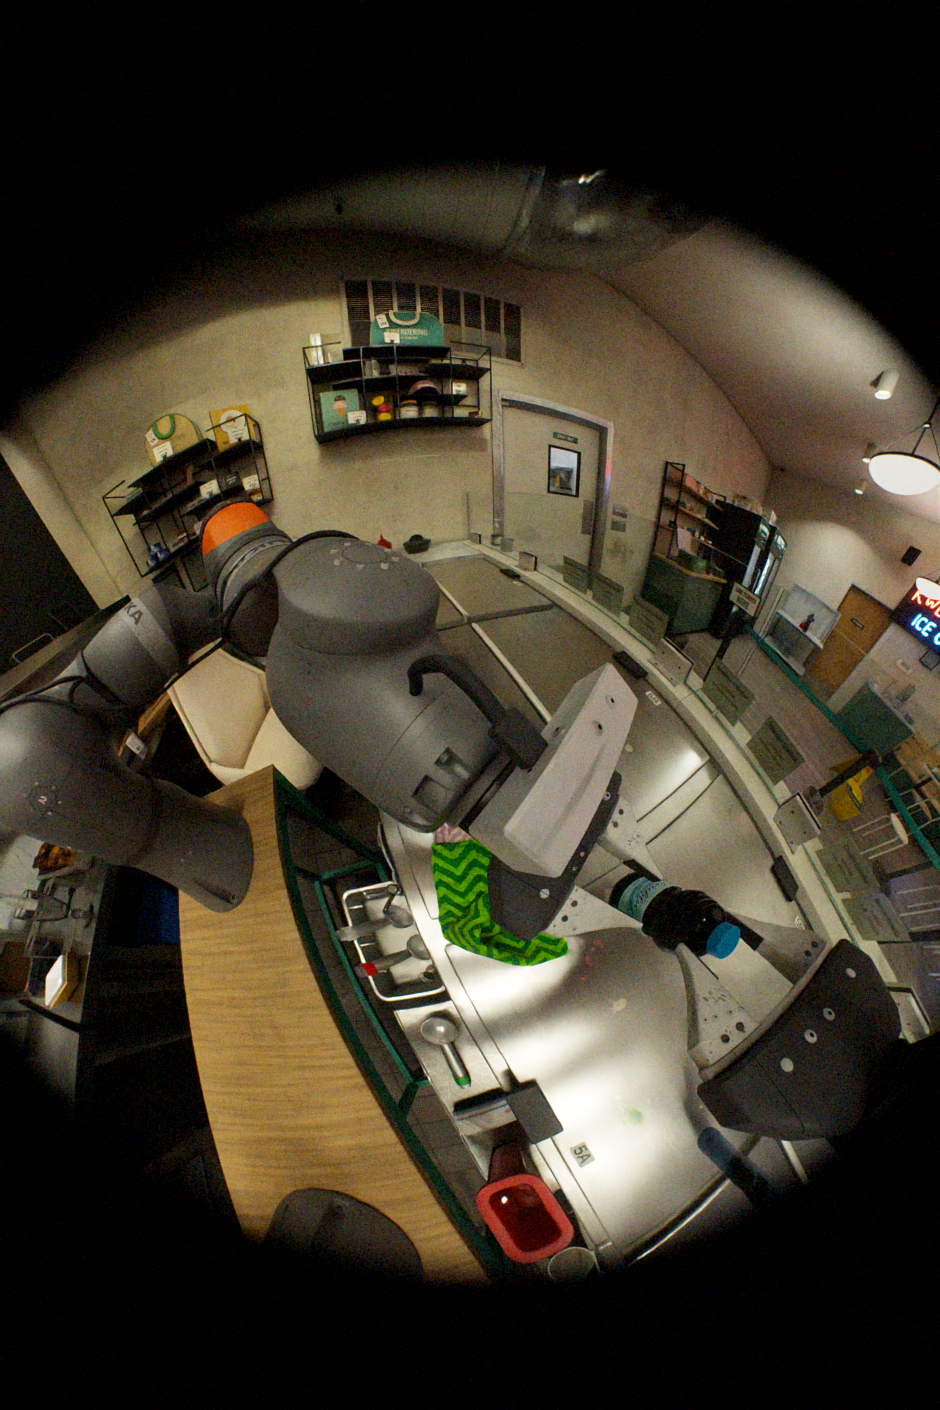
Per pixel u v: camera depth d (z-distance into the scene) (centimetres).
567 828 7.3
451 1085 13.9
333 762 14.1
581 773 8.2
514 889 12.3
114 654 9.0
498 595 89.5
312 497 92.3
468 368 48.1
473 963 25.1
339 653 11.5
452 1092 12.8
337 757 13.7
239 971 17.1
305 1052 10.9
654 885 17.3
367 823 127.8
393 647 12.8
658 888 16.4
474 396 70.3
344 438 71.3
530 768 8.3
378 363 36.7
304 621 10.1
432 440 91.4
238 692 92.9
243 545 16.7
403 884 35.2
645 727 50.2
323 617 10.1
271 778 44.6
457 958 25.6
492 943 26.2
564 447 114.4
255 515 18.3
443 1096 12.0
